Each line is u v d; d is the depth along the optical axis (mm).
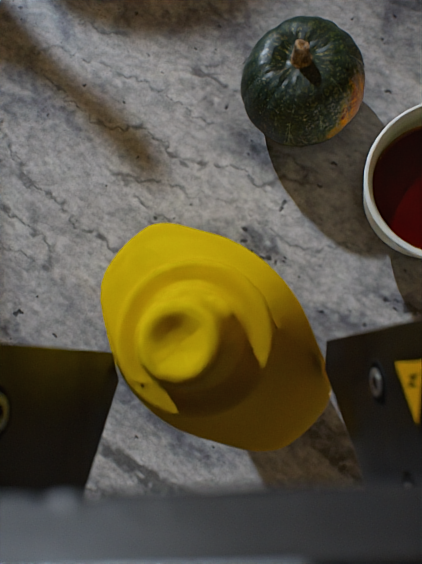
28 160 303
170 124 291
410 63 273
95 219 293
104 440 280
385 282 264
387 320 263
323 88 229
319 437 262
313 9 284
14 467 69
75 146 299
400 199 227
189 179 286
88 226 293
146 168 291
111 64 300
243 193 281
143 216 288
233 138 284
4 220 301
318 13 283
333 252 270
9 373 70
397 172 229
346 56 230
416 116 218
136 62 298
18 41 311
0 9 315
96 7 305
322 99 231
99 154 296
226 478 268
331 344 120
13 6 314
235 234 279
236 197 281
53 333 290
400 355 71
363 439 95
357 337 95
